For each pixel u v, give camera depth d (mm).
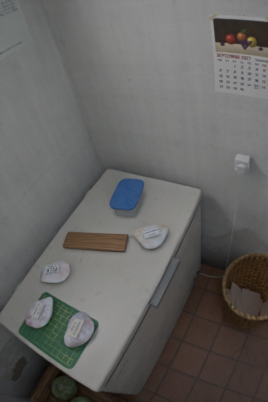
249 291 1599
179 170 1324
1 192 1046
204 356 1482
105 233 1183
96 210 1311
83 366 826
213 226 1525
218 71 834
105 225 1237
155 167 1397
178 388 1377
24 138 1082
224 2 629
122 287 1012
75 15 897
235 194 1248
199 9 687
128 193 1239
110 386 871
